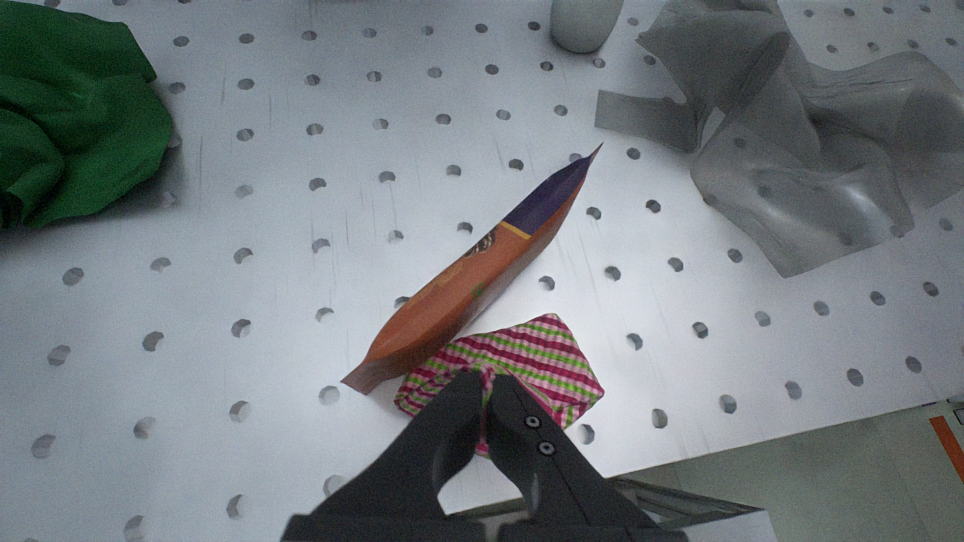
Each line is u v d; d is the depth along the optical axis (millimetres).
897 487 1055
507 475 137
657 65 382
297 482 232
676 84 376
